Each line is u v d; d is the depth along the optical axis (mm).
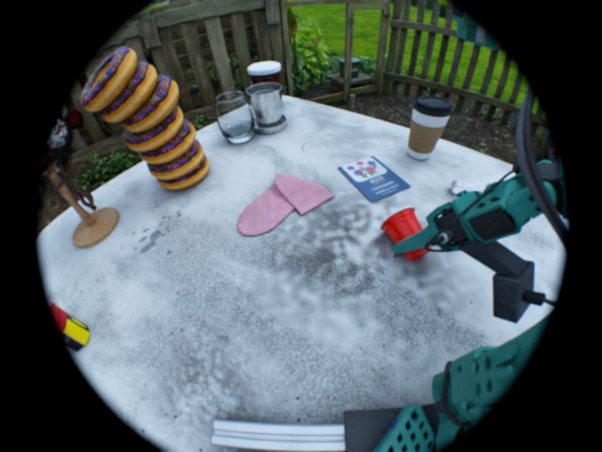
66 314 219
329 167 438
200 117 1915
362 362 221
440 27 1790
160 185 436
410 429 147
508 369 67
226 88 1870
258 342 240
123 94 267
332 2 1722
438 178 399
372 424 165
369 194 378
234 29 1597
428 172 411
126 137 330
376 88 2493
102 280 299
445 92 2166
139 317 262
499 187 190
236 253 319
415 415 159
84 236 344
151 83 287
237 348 237
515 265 174
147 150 338
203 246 330
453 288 264
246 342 241
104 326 254
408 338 232
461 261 287
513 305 166
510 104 1814
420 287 269
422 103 364
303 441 165
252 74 545
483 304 247
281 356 230
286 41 1810
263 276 292
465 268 280
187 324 256
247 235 336
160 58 1514
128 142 328
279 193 391
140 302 276
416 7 11792
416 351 223
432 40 1936
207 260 314
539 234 303
